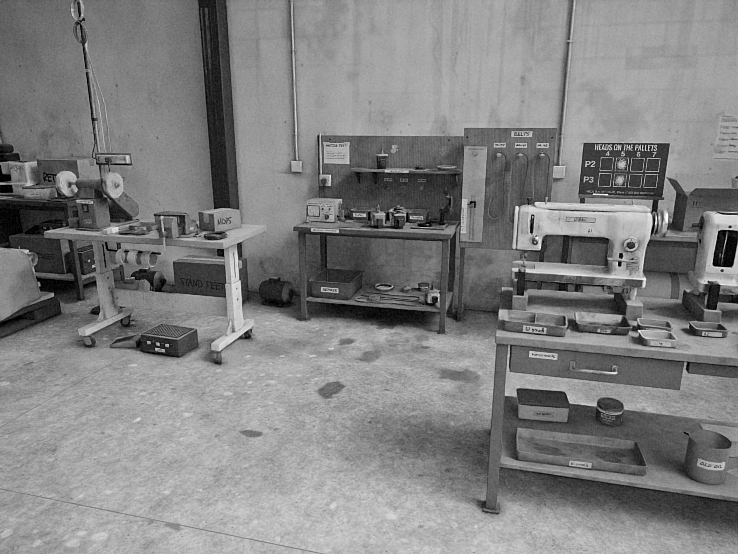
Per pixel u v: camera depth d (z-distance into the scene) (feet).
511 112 12.690
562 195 12.876
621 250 6.692
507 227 12.418
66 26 14.974
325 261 14.380
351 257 14.614
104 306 12.088
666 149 11.270
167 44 14.375
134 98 15.016
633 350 5.811
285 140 14.238
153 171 15.451
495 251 13.609
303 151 14.193
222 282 14.220
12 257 12.611
